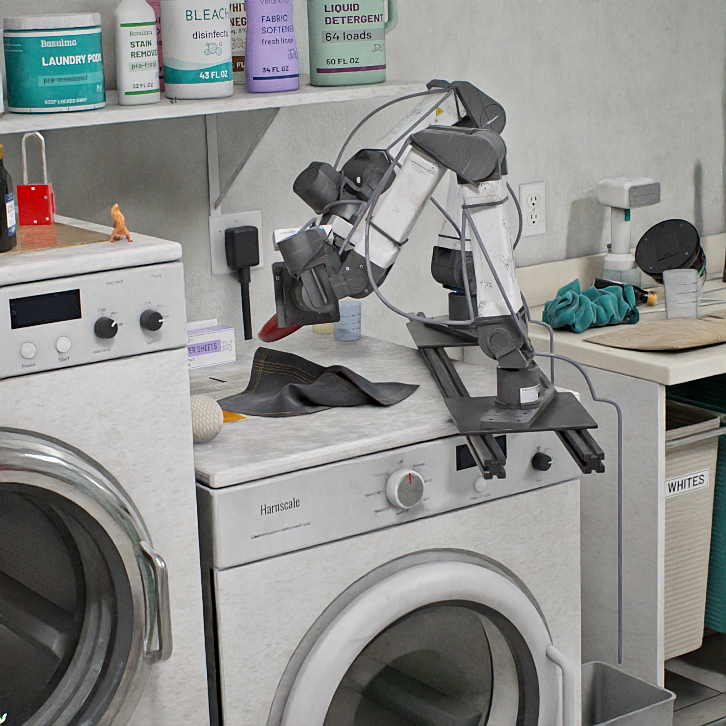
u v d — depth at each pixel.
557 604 2.950
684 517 3.657
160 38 3.165
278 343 3.327
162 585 2.394
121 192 3.317
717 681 4.176
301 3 3.474
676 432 3.589
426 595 2.722
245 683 2.614
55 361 2.347
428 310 3.778
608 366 3.473
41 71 2.807
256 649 2.615
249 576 2.587
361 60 3.160
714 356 3.409
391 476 2.696
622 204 3.846
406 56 3.638
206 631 2.608
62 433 2.374
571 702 2.875
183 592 2.525
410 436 2.709
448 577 2.747
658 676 3.504
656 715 3.283
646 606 3.495
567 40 3.875
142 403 2.437
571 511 2.934
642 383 3.405
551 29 3.844
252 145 3.288
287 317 2.765
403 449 2.708
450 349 3.829
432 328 3.234
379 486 2.691
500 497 2.847
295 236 2.647
